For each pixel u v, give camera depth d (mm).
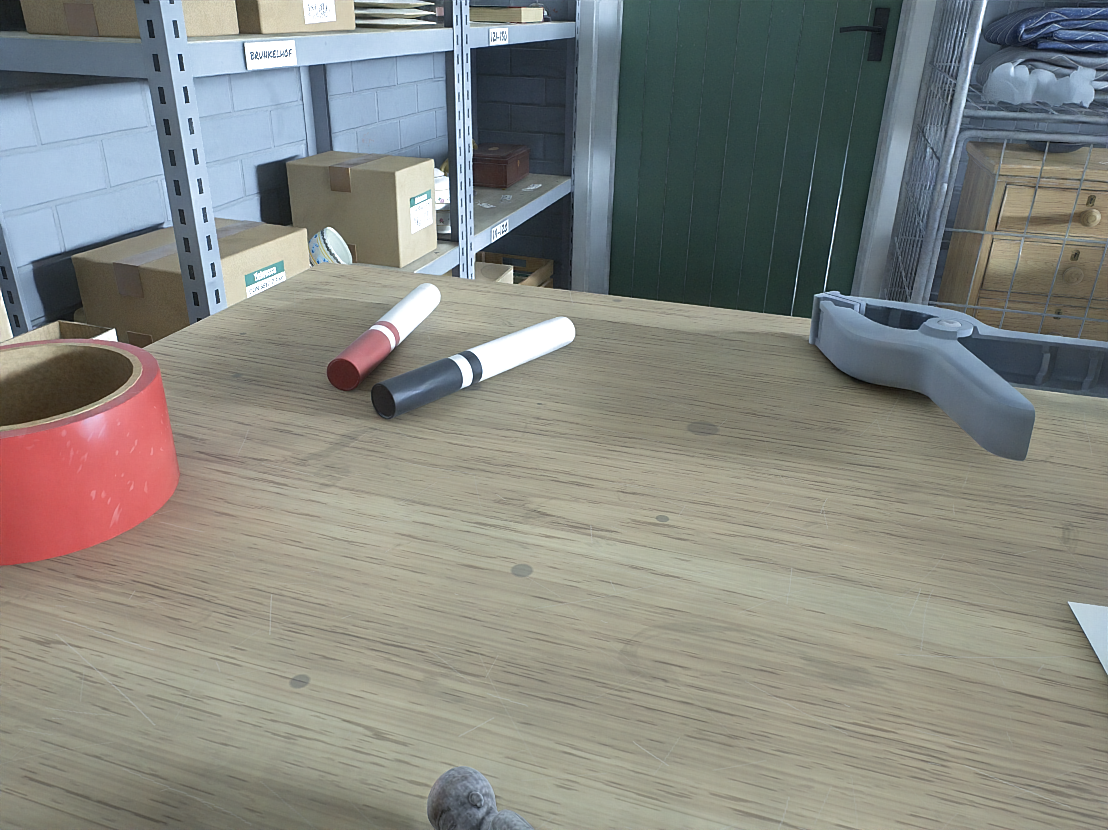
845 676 254
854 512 337
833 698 246
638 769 222
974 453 384
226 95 1712
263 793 213
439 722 235
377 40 1507
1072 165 1945
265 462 363
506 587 289
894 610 283
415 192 1817
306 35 1315
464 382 427
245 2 1302
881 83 2684
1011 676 256
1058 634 273
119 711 236
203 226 1149
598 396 431
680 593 288
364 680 249
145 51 1053
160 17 1028
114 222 1489
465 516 328
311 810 209
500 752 226
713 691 248
